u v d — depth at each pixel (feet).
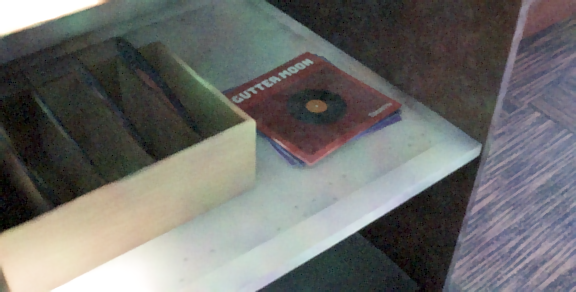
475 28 2.682
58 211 2.067
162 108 2.522
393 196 2.640
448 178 3.162
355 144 2.872
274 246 2.423
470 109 2.879
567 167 5.243
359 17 3.222
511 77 6.186
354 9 3.227
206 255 2.378
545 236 4.668
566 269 4.438
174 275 2.303
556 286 4.325
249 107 2.993
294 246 2.427
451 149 2.870
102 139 2.641
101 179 2.179
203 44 3.431
